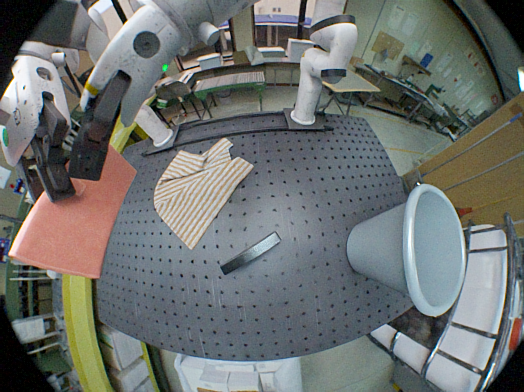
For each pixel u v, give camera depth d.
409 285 0.117
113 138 0.744
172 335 0.254
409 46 0.924
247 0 0.053
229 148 0.521
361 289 0.328
